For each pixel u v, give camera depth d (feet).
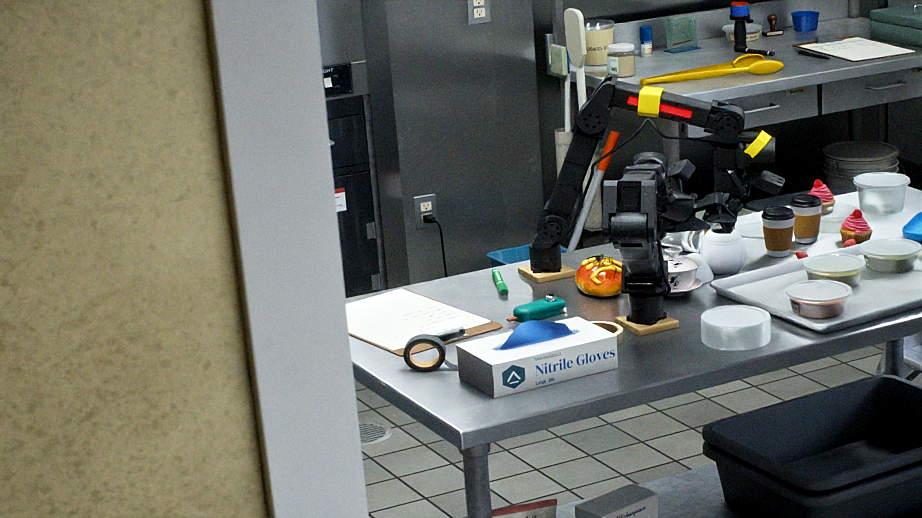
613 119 19.524
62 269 3.960
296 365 4.245
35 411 4.031
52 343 4.001
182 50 3.932
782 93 17.869
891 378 13.792
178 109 3.969
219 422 4.245
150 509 4.232
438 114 18.420
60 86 3.835
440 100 18.382
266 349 4.197
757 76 17.609
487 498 10.458
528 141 18.983
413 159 18.449
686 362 10.811
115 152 3.934
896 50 18.354
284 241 4.135
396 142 18.330
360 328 11.637
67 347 4.020
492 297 12.108
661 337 11.228
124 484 4.183
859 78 18.244
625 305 11.814
